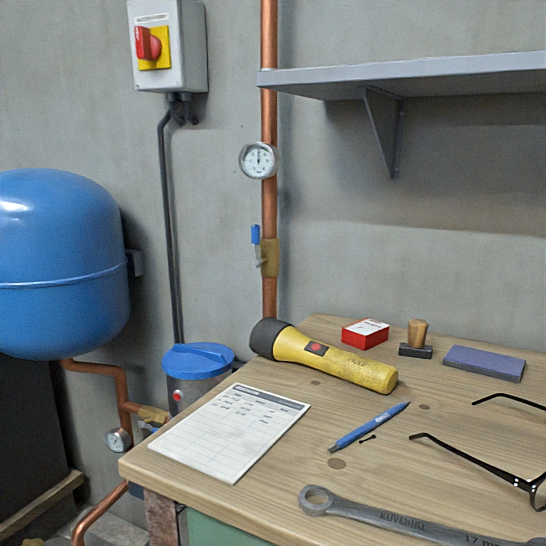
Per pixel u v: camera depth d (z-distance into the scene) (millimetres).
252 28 730
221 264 903
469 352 647
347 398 549
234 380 589
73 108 959
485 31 590
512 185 628
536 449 458
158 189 919
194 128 837
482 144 630
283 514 376
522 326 678
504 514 377
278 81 531
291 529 361
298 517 373
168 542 469
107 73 890
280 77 528
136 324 1073
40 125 1020
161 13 711
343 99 687
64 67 936
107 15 850
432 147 661
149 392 1127
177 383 827
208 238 898
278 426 487
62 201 764
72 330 820
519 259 652
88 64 905
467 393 561
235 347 952
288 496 395
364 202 732
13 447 1142
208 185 860
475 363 615
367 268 763
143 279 1017
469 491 402
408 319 757
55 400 1338
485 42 593
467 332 718
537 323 667
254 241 729
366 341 670
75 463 1394
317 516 373
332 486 407
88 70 910
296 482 412
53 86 966
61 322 805
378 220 730
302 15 688
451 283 707
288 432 483
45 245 756
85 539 1246
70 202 772
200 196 876
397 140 677
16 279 761
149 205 943
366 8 645
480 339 712
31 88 998
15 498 1171
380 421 495
